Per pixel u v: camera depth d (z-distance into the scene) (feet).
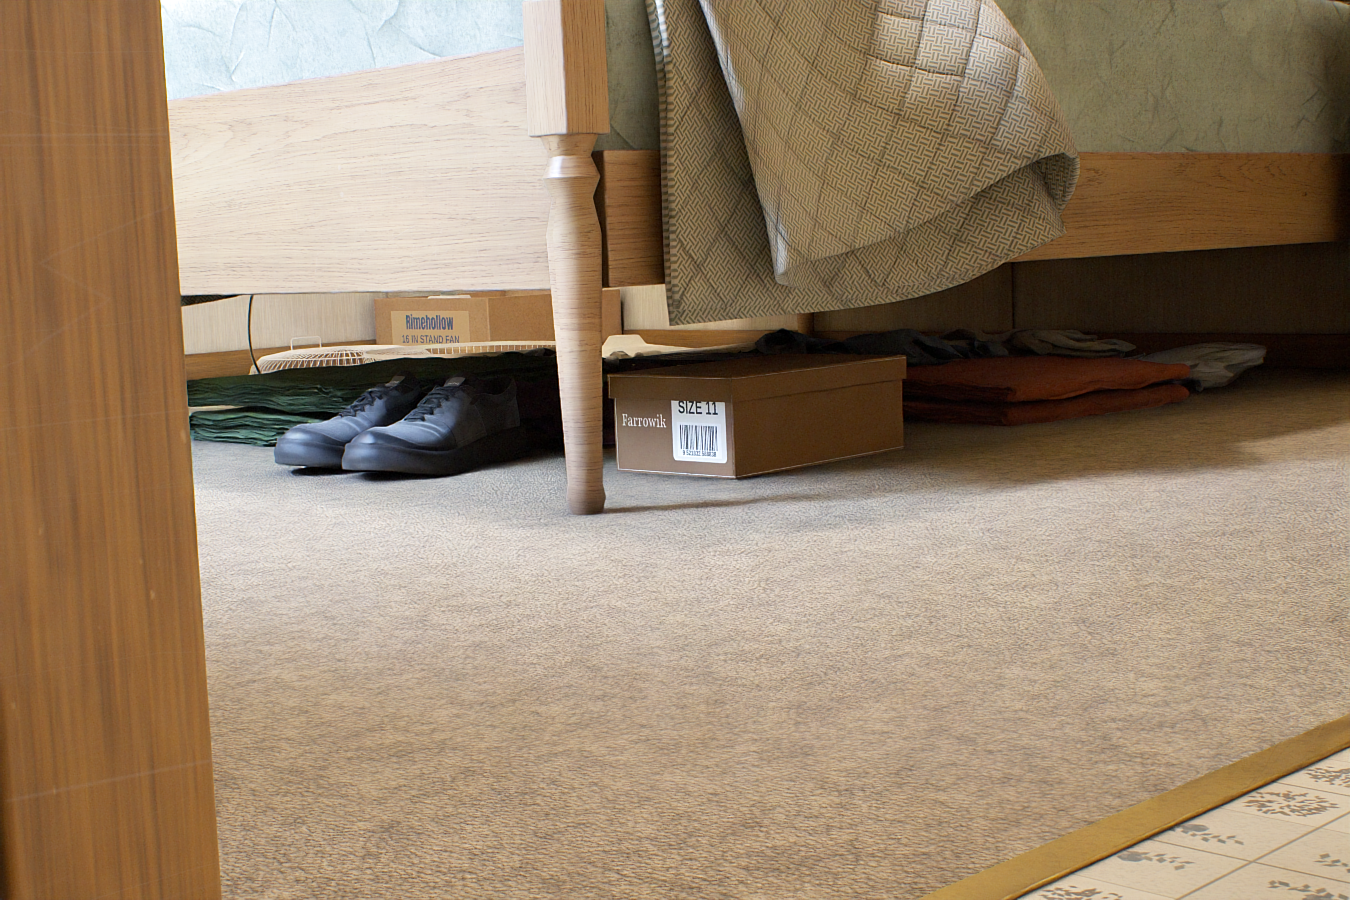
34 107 1.414
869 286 7.170
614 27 6.535
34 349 1.424
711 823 3.018
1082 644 4.186
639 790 3.215
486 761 3.434
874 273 7.180
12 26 1.400
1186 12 9.008
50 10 1.419
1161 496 6.365
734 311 6.812
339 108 7.221
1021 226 7.384
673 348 14.321
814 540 5.749
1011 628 4.382
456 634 4.571
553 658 4.263
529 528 6.227
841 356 8.092
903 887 2.688
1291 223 9.733
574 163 6.325
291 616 4.883
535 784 3.276
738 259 6.755
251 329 14.847
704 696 3.854
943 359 10.605
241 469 8.291
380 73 7.020
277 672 4.236
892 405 7.979
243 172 7.728
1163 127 9.055
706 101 6.615
